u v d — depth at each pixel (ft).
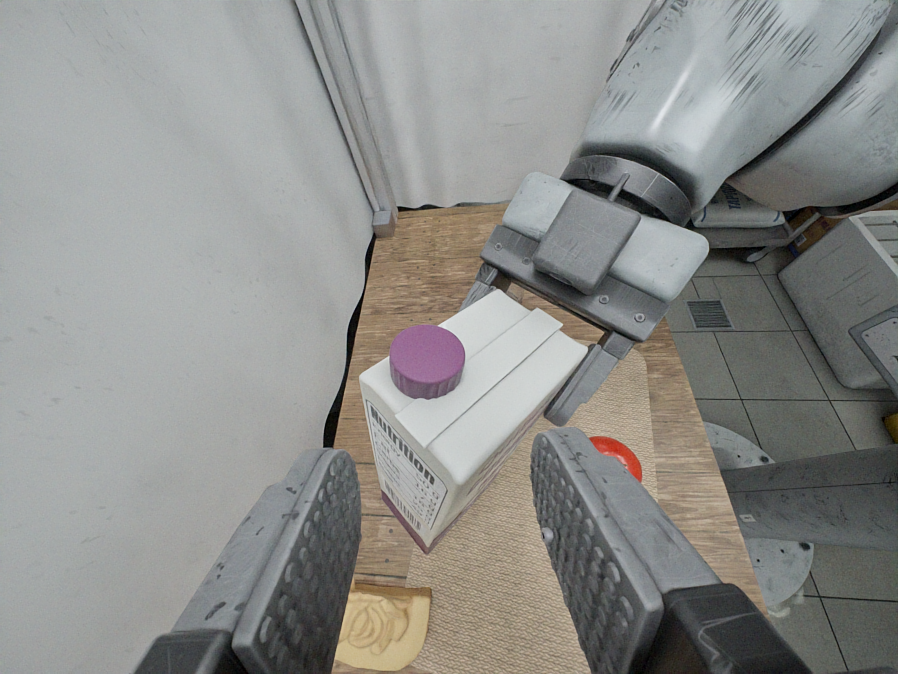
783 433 3.426
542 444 0.266
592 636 0.192
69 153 0.535
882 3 0.349
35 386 0.486
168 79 0.732
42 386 0.495
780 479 2.110
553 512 0.256
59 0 0.517
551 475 0.249
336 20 1.237
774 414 3.530
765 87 0.386
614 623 0.167
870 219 3.470
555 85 1.501
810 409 3.506
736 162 0.453
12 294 0.477
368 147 1.655
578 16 1.271
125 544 0.613
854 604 2.698
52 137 0.512
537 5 1.260
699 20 0.376
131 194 0.633
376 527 1.243
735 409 3.611
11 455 0.458
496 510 1.212
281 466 1.097
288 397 1.199
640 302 0.455
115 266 0.620
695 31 0.381
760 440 3.423
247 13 0.969
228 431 0.876
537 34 1.342
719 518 1.116
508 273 0.551
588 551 0.194
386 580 1.154
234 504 0.889
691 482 1.181
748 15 0.361
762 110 0.403
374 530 1.239
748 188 0.528
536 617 1.043
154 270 0.692
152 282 0.691
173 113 0.737
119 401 0.607
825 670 2.532
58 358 0.522
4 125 0.460
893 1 0.385
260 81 0.997
